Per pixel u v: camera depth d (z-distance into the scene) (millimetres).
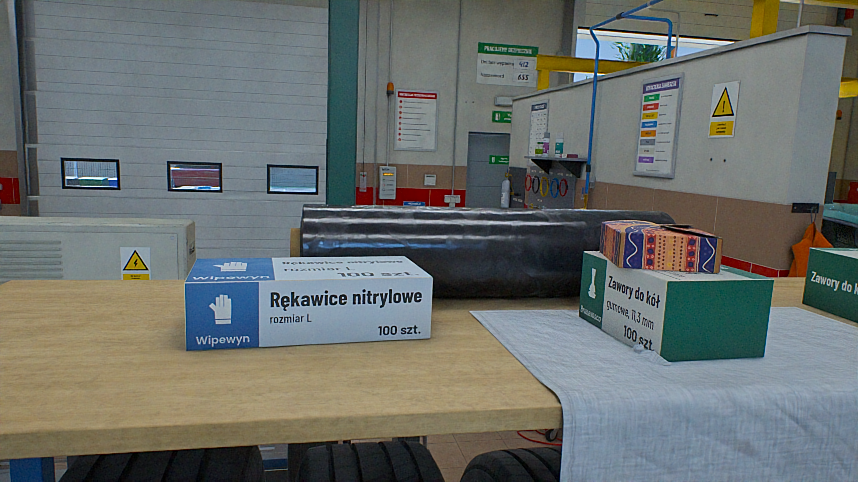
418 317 608
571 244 762
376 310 595
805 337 670
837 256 776
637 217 806
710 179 3205
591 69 5843
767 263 2796
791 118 2669
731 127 3043
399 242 718
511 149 6377
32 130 6537
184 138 6849
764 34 2931
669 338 564
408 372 520
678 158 3485
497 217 763
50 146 6556
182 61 6761
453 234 735
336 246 703
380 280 591
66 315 647
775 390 504
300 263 649
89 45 6557
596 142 4485
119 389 461
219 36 6836
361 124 7368
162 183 6837
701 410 484
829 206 5468
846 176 8758
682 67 3455
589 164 4490
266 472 2701
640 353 583
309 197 7179
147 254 1966
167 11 6693
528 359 562
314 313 578
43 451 395
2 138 6639
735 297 575
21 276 1901
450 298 789
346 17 4707
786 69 2699
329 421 430
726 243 3072
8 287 756
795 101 2648
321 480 674
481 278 747
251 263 639
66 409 424
